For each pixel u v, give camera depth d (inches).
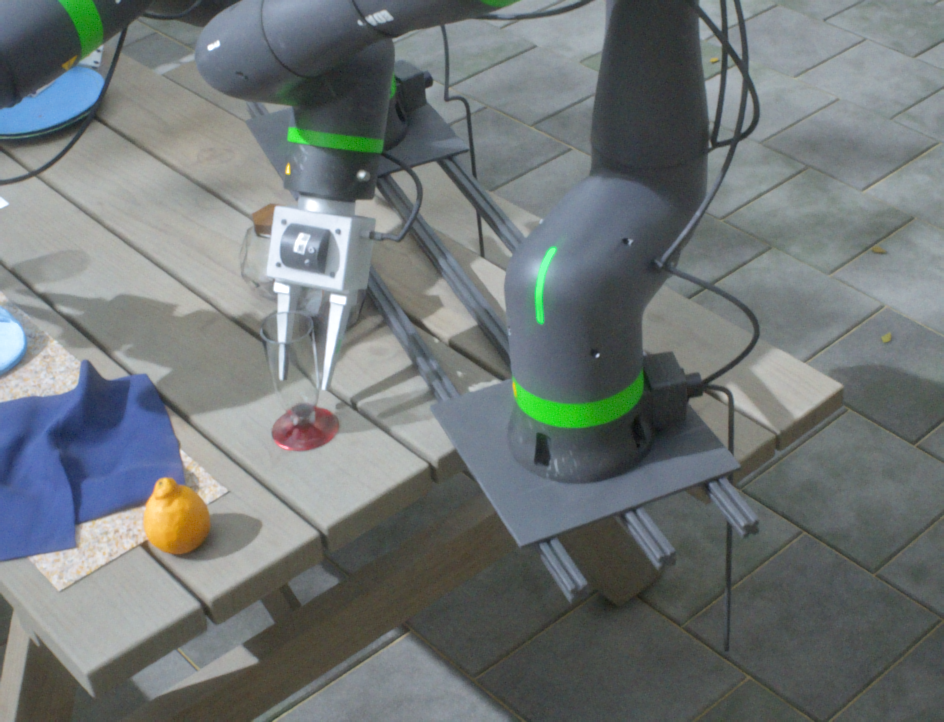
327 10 61.42
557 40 166.78
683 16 63.21
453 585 88.67
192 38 175.67
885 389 118.33
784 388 91.53
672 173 66.75
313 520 69.10
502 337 76.24
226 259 85.17
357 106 69.07
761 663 98.99
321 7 61.55
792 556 105.94
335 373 76.64
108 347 80.13
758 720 95.47
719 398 91.80
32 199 92.28
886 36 162.13
